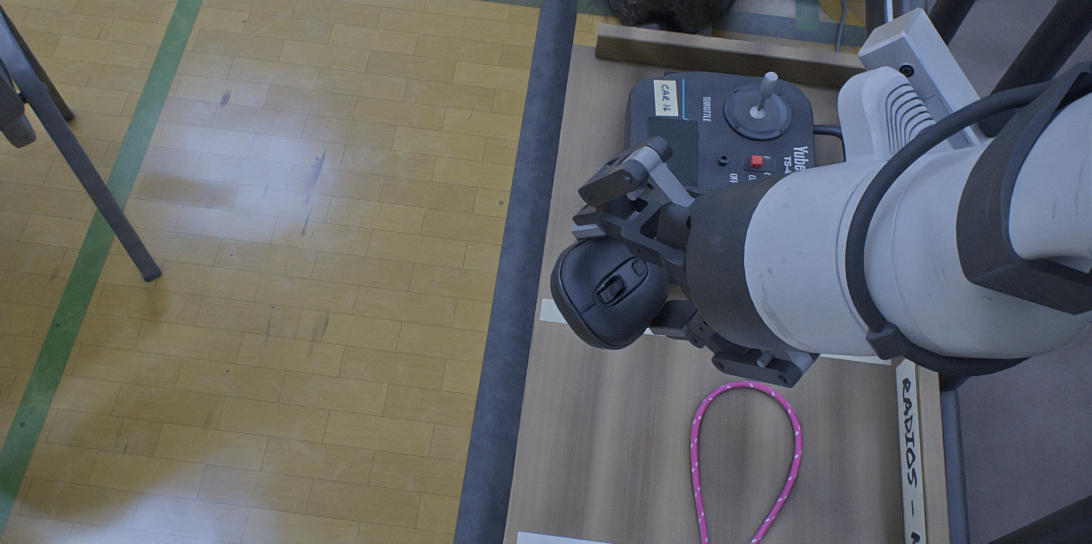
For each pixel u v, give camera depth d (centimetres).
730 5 206.6
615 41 82.4
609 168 46.6
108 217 164.0
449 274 181.5
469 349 174.8
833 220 34.3
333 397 169.5
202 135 193.3
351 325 175.9
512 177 192.0
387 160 192.5
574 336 72.4
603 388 70.6
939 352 32.7
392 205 187.8
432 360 173.5
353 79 201.3
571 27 210.0
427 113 198.2
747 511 66.9
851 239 31.8
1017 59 66.6
